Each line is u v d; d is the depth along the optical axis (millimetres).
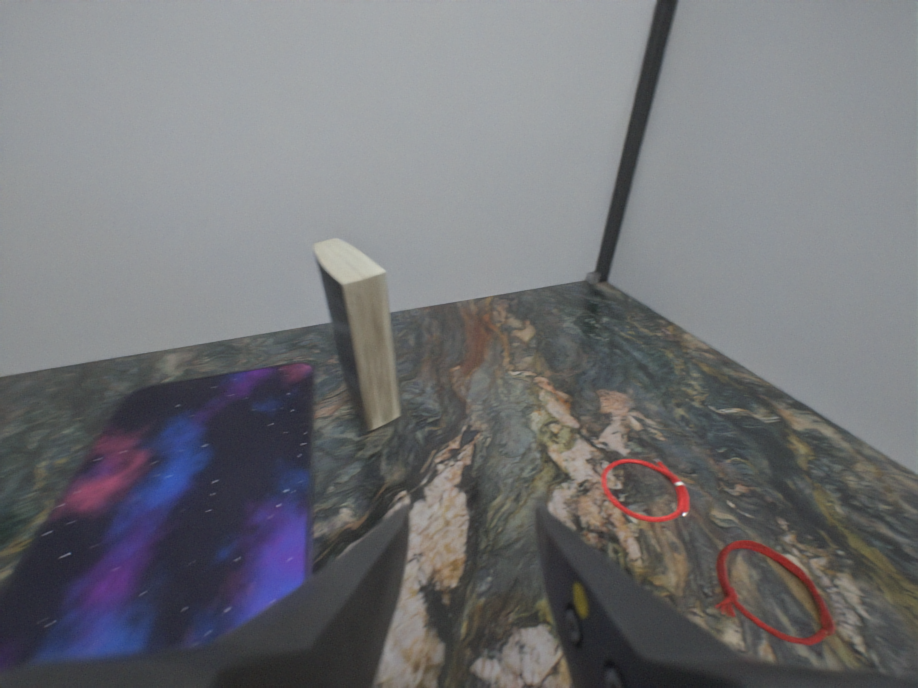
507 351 538
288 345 541
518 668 245
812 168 408
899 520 334
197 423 410
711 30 477
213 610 265
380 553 86
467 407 443
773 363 481
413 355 526
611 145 609
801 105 407
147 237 452
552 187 610
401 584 101
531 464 377
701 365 518
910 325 360
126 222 438
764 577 293
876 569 299
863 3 350
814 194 410
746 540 312
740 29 447
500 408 442
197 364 501
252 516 323
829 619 268
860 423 410
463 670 243
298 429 405
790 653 254
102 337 491
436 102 487
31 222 408
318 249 376
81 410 428
